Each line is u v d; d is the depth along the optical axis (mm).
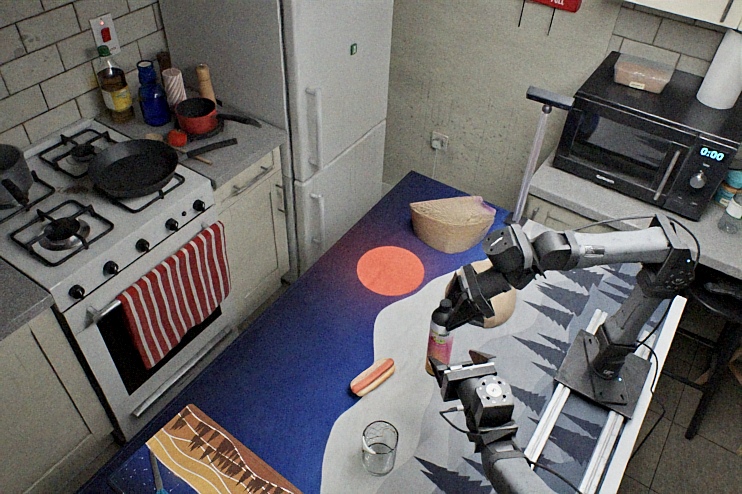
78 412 1939
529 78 2444
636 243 1126
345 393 1424
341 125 2369
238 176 2124
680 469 2253
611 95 1872
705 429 2377
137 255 1819
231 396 1407
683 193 1850
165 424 1349
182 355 2233
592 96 1871
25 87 1929
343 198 2650
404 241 1809
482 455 1040
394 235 1827
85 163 1988
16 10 1806
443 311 1221
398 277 1701
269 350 1505
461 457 1319
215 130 2161
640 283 1232
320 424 1363
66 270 1646
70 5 1941
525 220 1881
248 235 2333
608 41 2183
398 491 1259
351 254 1761
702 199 1826
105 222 1790
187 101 2148
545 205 2041
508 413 1013
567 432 1372
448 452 1326
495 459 960
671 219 1159
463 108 2713
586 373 1447
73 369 1827
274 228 2458
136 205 1851
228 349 1502
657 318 1628
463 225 1739
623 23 2115
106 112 2220
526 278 1160
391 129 3037
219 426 1347
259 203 2304
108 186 1839
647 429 2368
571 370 1452
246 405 1391
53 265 1640
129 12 2134
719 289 1994
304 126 2153
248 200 2222
